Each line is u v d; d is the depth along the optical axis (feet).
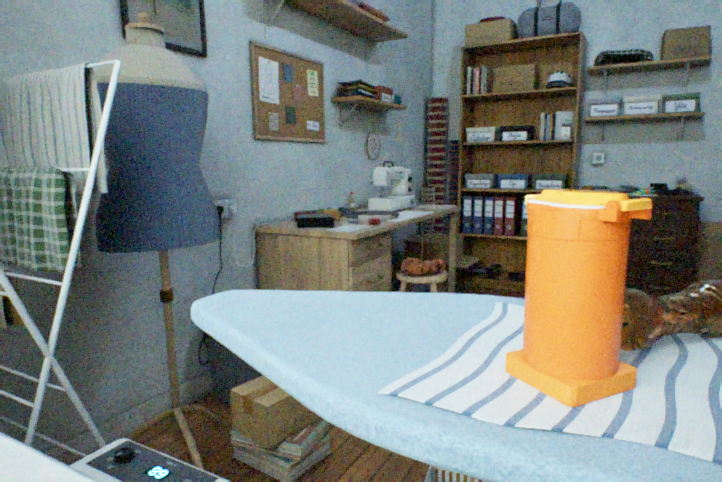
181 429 5.503
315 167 9.544
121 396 6.175
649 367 1.422
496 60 13.417
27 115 4.059
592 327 1.204
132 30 4.863
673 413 1.171
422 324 1.839
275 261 8.006
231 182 7.586
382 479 5.415
